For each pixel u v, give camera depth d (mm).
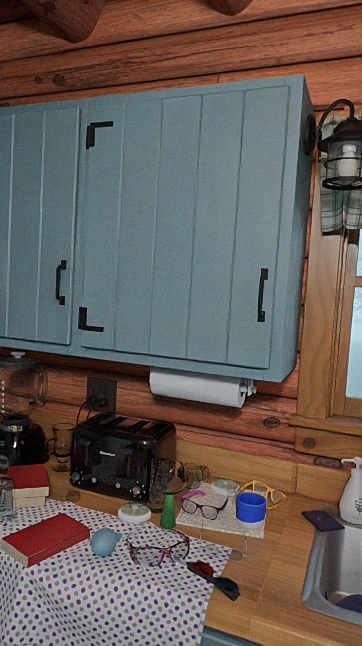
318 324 1432
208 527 1236
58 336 1423
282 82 1159
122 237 1324
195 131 1228
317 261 1425
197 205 1236
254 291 1189
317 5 1431
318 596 981
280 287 1185
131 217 1311
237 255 1201
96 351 1399
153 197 1282
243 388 1364
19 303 1473
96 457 1389
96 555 1086
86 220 1366
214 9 1536
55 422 1819
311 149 1202
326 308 1421
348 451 1419
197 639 944
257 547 1161
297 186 1191
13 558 1052
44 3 1514
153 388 1436
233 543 1173
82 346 1395
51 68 1782
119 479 1365
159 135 1269
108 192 1334
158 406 1679
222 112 1199
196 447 1601
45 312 1437
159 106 1263
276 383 1513
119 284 1335
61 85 1786
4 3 1848
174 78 1633
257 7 1489
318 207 1416
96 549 1055
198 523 1254
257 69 1514
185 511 1312
